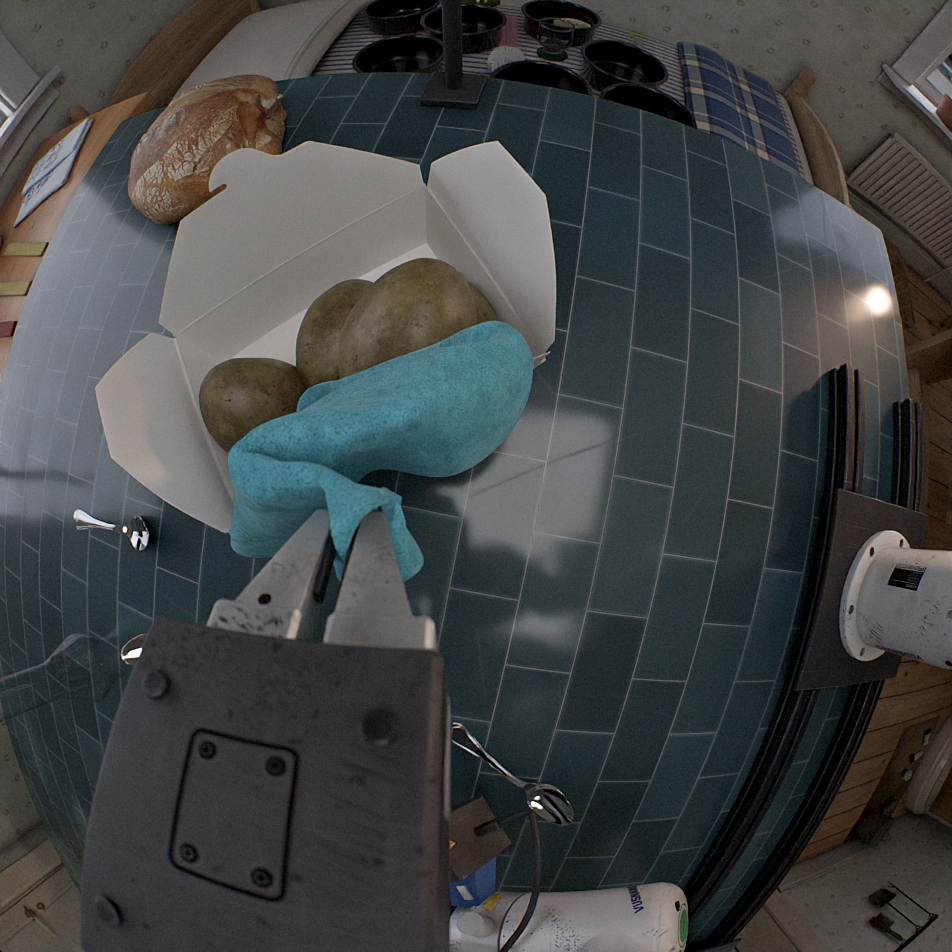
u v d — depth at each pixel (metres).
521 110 0.362
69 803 0.278
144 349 0.232
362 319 0.204
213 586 0.318
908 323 1.132
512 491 0.330
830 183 0.738
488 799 0.307
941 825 0.693
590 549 0.327
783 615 0.324
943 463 1.205
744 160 0.365
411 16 0.727
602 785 0.309
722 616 0.324
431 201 0.288
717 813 0.305
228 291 0.268
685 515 0.330
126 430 0.195
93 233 0.346
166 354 0.253
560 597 0.324
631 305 0.344
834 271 0.356
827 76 0.674
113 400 0.192
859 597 0.278
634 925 0.130
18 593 0.307
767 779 0.280
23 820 0.395
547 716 0.315
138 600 0.315
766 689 0.318
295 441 0.144
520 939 0.147
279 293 0.303
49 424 0.326
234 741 0.054
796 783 0.308
